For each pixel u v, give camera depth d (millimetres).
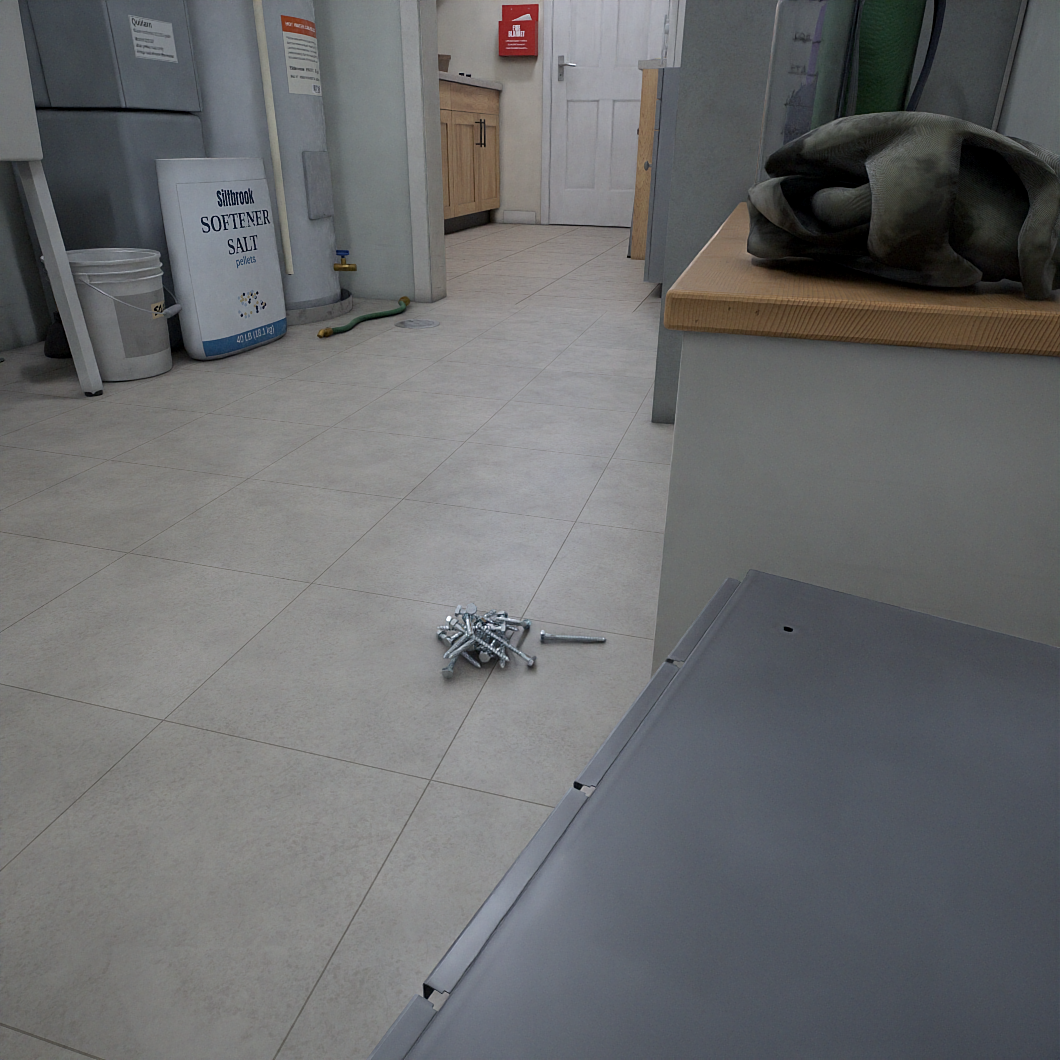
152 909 636
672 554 694
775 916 266
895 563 642
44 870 668
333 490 1397
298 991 576
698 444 645
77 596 1066
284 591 1084
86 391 1879
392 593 1083
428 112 2763
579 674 924
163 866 673
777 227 701
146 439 1620
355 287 3080
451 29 5518
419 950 607
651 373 2133
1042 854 291
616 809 308
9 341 2272
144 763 784
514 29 5334
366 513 1313
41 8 1926
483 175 5547
